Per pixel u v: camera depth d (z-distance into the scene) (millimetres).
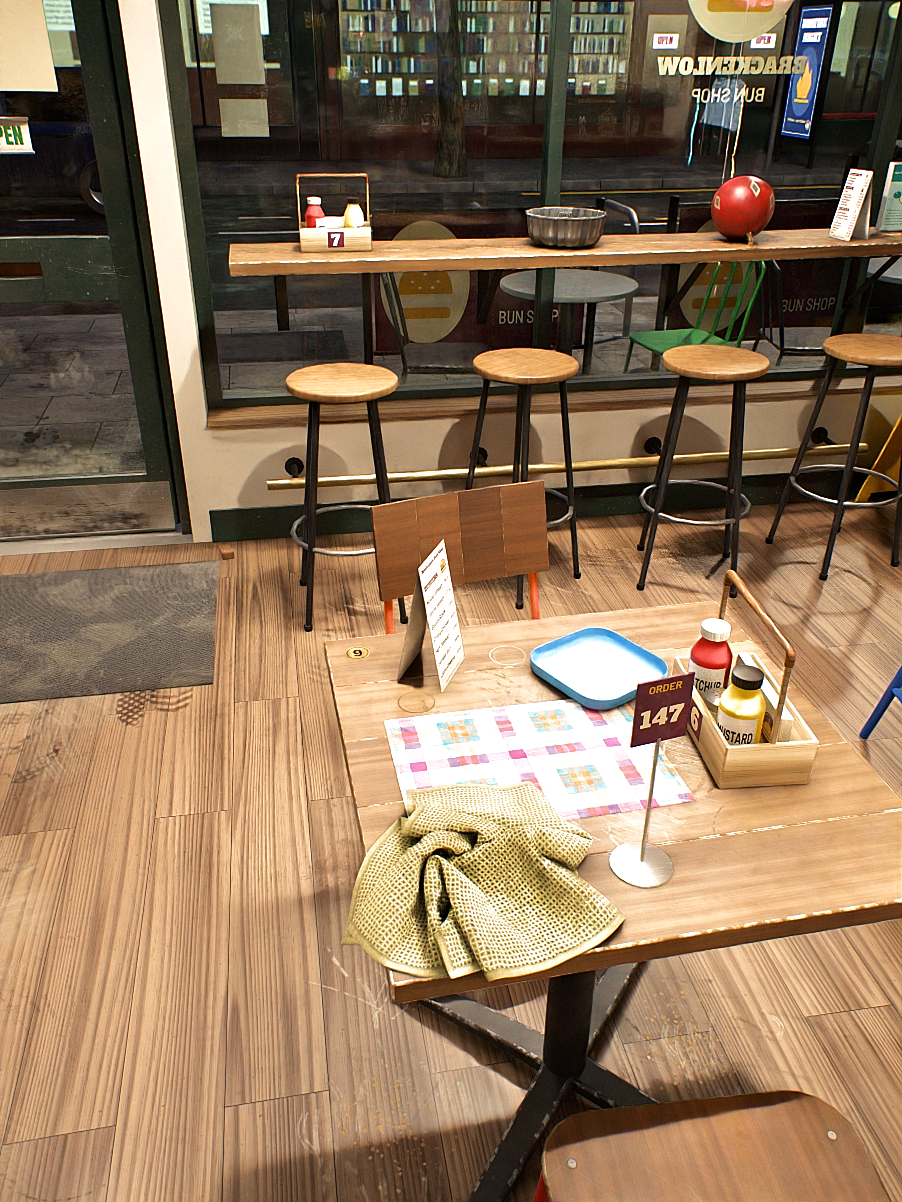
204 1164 1624
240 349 5994
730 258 3153
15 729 2645
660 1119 1219
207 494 3567
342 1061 1785
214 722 2675
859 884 1156
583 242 3103
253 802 2392
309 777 2475
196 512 3593
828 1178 1161
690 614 1705
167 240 3135
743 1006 1894
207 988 1921
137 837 2285
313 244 3045
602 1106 1677
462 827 1171
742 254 3154
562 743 1382
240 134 3174
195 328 3279
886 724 2688
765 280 5363
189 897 2125
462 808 1228
